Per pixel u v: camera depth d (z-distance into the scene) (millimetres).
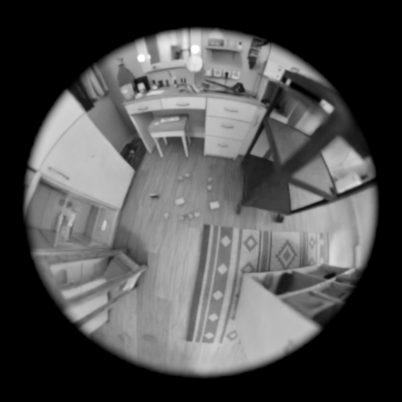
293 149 468
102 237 810
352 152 623
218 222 987
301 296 292
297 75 171
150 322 615
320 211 1019
